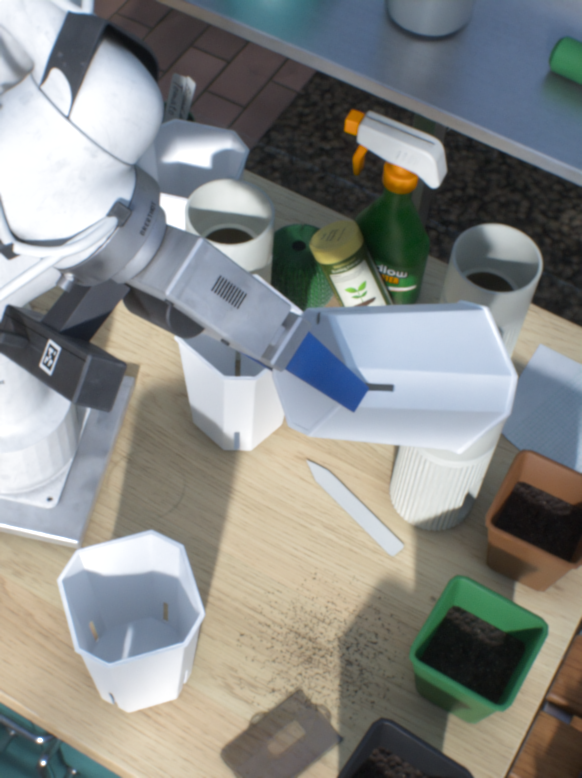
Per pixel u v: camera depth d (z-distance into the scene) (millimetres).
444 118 911
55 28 652
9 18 662
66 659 1053
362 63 929
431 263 1303
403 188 1130
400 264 1202
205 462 1163
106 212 684
